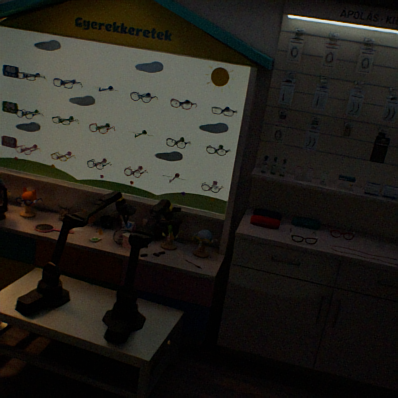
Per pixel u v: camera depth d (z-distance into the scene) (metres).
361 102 2.651
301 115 2.822
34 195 3.144
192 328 2.910
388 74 2.664
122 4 2.841
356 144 2.803
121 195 2.849
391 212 2.869
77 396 2.490
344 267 2.605
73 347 2.844
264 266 2.701
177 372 2.770
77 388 2.542
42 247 2.974
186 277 2.822
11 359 2.675
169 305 2.899
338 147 2.829
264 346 2.841
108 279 2.938
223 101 2.864
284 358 2.835
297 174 2.818
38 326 2.426
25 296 2.537
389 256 2.650
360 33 2.637
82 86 3.022
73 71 3.007
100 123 3.065
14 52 3.054
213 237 3.120
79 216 2.674
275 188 2.976
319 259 2.622
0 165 3.301
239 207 3.082
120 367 2.741
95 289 2.804
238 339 2.864
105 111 3.036
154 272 2.858
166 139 2.858
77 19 2.921
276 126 2.783
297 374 2.906
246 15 2.754
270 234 2.701
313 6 2.612
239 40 2.686
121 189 3.161
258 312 2.788
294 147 2.882
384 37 2.618
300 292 2.699
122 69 2.938
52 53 3.003
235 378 2.793
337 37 2.662
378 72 2.672
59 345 2.843
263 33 2.762
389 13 2.545
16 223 3.045
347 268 2.603
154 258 2.867
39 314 2.503
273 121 2.866
